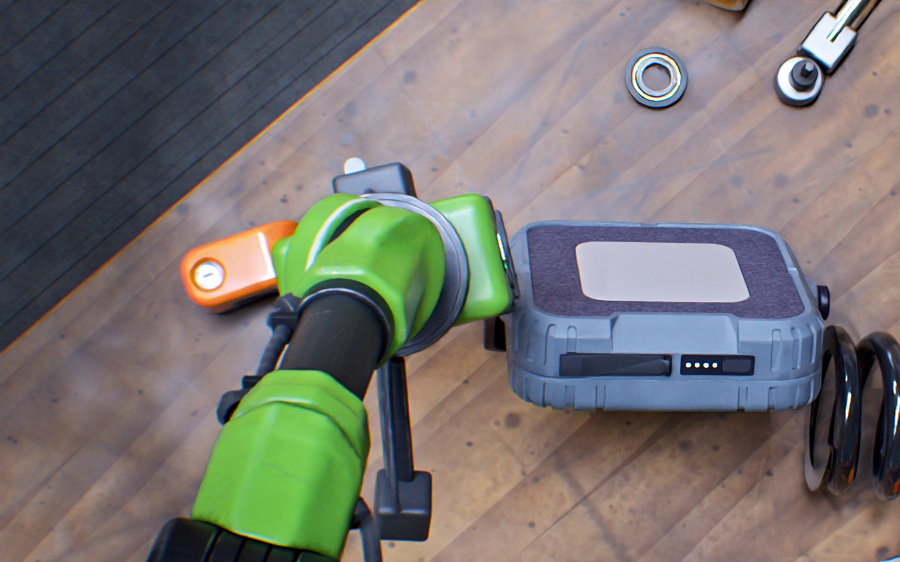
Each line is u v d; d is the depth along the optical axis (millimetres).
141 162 2008
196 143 2018
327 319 744
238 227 1134
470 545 1132
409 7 2068
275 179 1140
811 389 1022
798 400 1015
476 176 1158
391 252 787
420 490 885
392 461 865
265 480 653
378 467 1130
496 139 1162
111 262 1121
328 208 799
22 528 1095
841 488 1103
